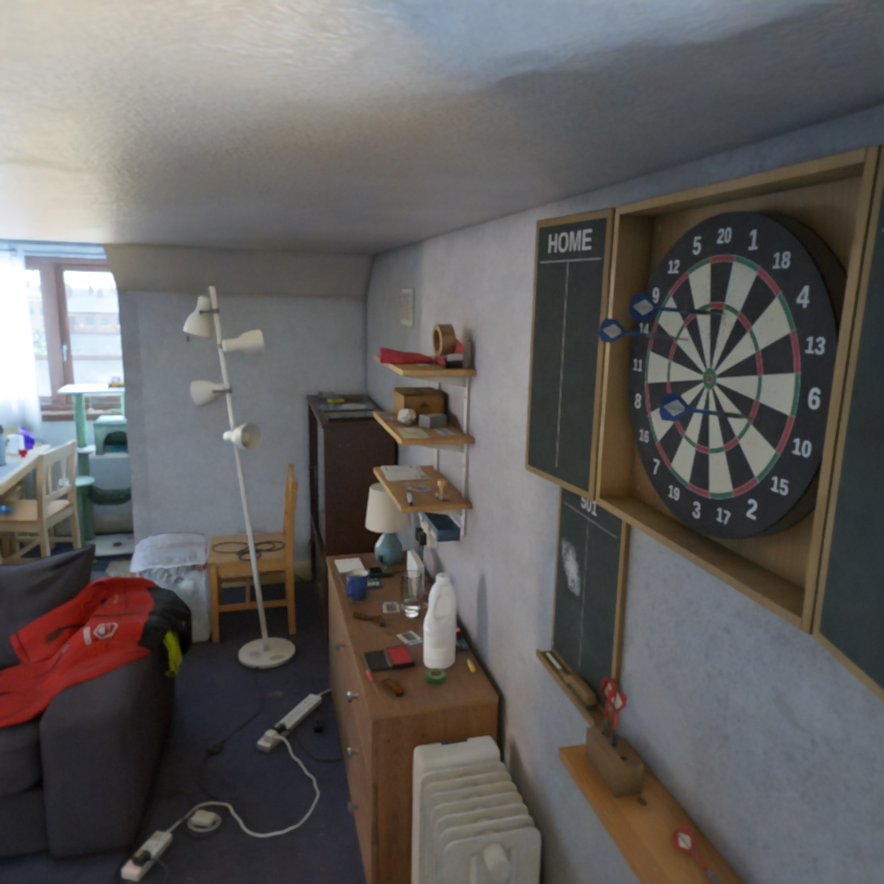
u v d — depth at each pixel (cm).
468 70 68.0
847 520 73.1
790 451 85.9
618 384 124.4
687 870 107.3
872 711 82.3
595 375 126.8
